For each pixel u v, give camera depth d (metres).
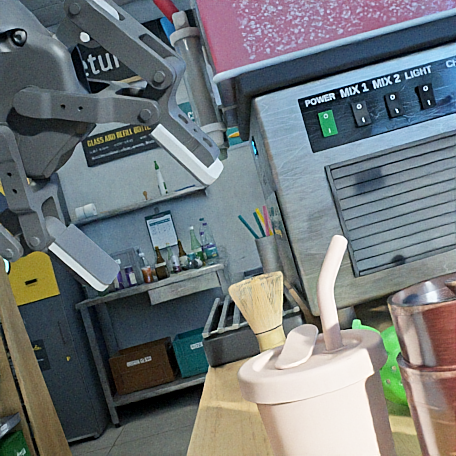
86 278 0.329
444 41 0.757
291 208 0.756
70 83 0.286
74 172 4.631
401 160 0.754
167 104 0.285
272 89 0.760
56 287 3.854
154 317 4.617
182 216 4.621
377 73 0.756
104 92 0.289
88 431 3.846
